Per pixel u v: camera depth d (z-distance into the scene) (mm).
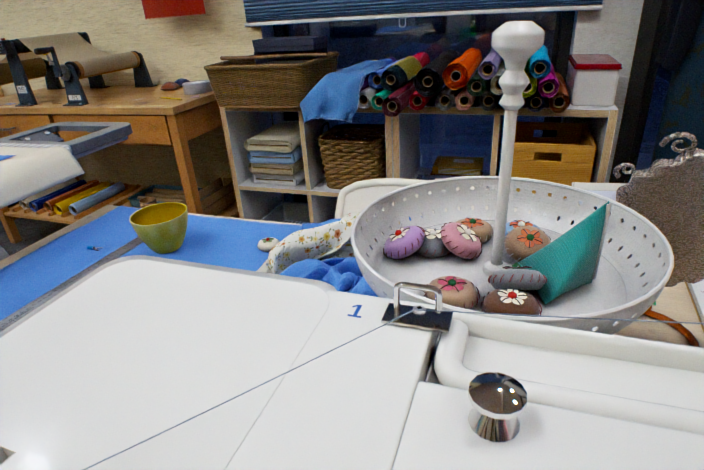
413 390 118
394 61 2092
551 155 1898
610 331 281
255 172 2098
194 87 2065
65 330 148
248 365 129
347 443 104
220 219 953
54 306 162
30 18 2589
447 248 402
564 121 1911
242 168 2148
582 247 335
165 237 799
